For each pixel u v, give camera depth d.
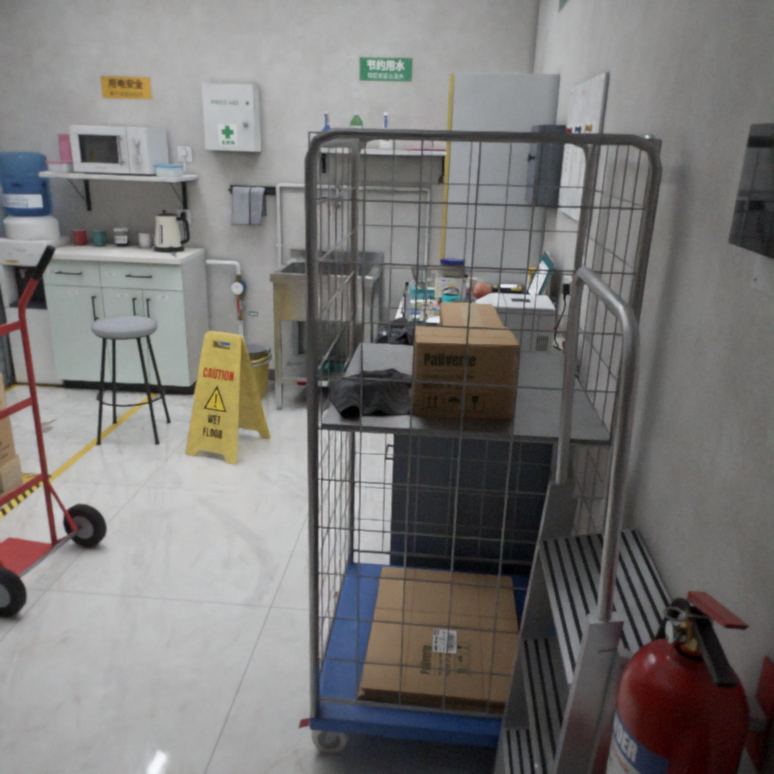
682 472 1.217
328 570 1.911
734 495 1.003
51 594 2.496
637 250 1.358
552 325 2.159
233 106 4.086
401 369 1.907
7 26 4.191
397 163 4.225
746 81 1.047
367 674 1.860
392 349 2.089
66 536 2.731
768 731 0.868
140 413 4.127
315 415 1.509
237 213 4.317
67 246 4.403
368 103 4.133
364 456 3.639
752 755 0.901
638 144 1.275
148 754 1.865
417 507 2.376
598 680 1.059
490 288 2.976
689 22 1.324
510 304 2.177
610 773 0.932
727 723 0.821
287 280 3.944
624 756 0.891
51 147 4.392
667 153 1.406
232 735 1.928
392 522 2.403
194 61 4.152
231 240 4.470
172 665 2.175
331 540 2.868
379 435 3.904
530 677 1.450
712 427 1.095
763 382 0.933
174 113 4.256
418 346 1.526
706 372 1.132
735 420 1.013
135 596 2.493
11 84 4.294
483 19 3.938
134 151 4.013
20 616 2.381
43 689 2.074
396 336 2.251
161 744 1.896
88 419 4.021
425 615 2.096
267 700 2.049
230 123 4.117
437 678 1.852
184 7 4.065
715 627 1.047
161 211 4.454
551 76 2.939
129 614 2.400
